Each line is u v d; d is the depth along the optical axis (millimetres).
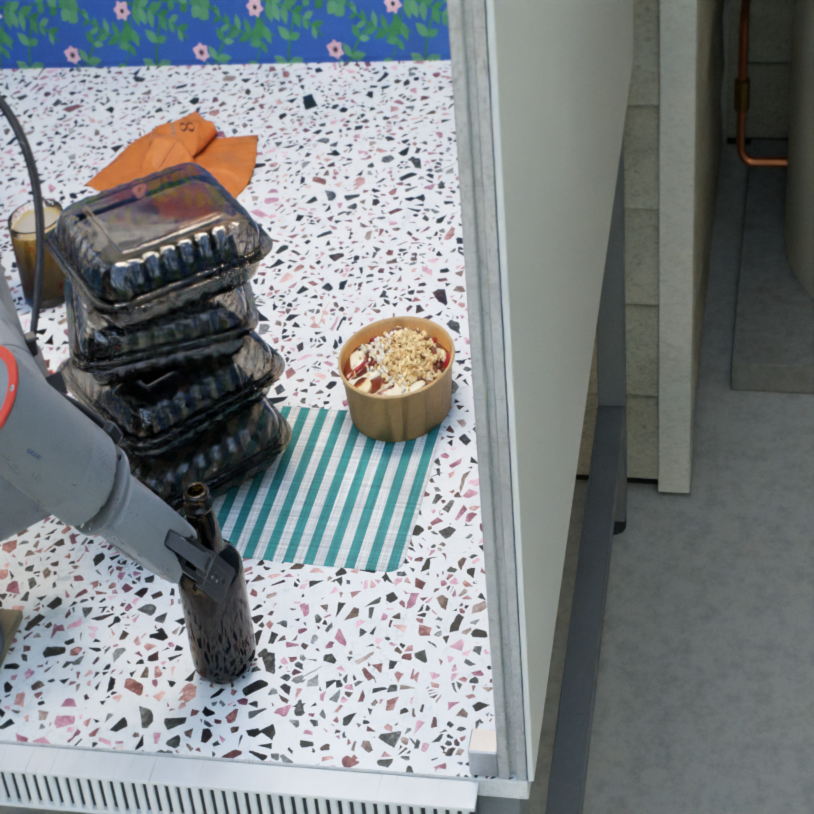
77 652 1764
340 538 1838
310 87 2590
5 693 1735
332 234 2282
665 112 2612
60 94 2678
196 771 1631
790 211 3296
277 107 2557
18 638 1791
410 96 2530
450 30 1182
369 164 2402
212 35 2657
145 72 2696
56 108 2646
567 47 1633
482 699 1646
